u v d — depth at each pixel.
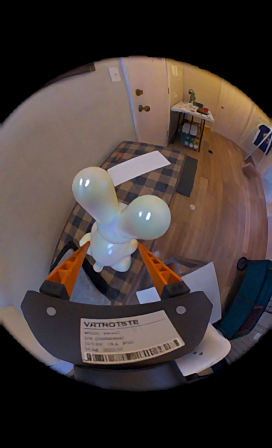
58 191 0.292
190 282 0.312
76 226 0.346
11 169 0.094
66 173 0.291
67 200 0.350
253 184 1.089
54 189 0.273
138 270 0.287
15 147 0.070
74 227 0.346
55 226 0.332
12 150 0.066
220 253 0.951
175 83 0.389
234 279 0.823
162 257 1.035
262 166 0.902
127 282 0.280
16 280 0.154
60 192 0.303
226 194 1.116
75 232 0.341
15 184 0.127
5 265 0.116
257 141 0.554
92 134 0.291
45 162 0.193
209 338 0.086
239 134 1.068
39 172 0.190
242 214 1.012
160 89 0.364
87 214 0.353
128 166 0.385
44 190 0.235
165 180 0.351
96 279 0.259
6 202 0.114
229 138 1.433
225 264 0.905
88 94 0.126
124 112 0.338
